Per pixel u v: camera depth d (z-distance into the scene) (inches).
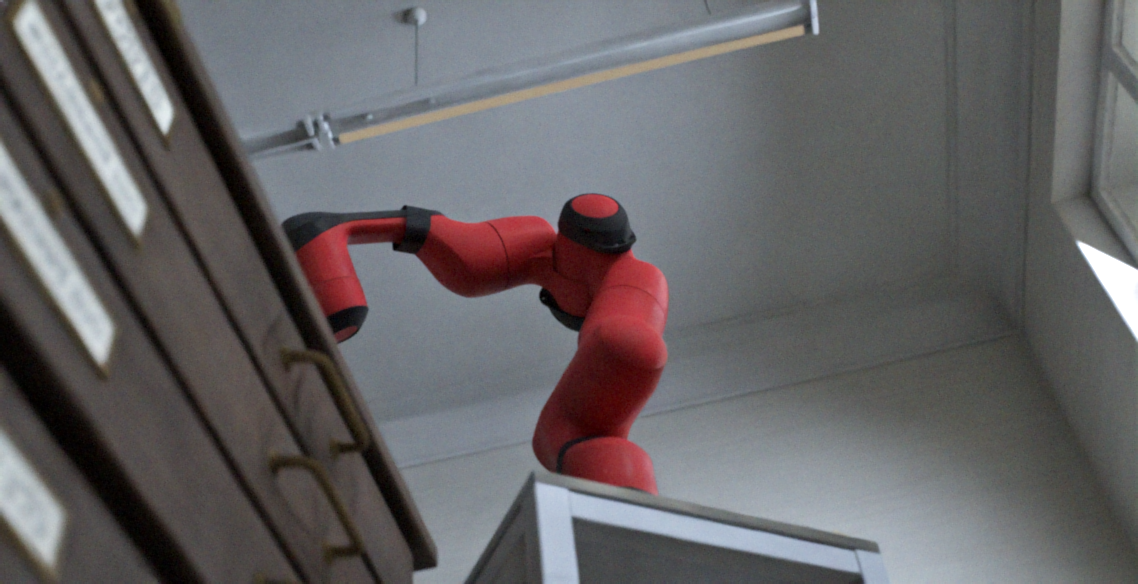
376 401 210.64
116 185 27.70
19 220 22.93
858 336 205.64
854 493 185.44
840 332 206.05
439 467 208.03
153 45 32.10
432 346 203.88
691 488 193.09
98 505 23.72
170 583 27.99
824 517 183.51
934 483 183.44
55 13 26.56
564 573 42.49
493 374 208.73
